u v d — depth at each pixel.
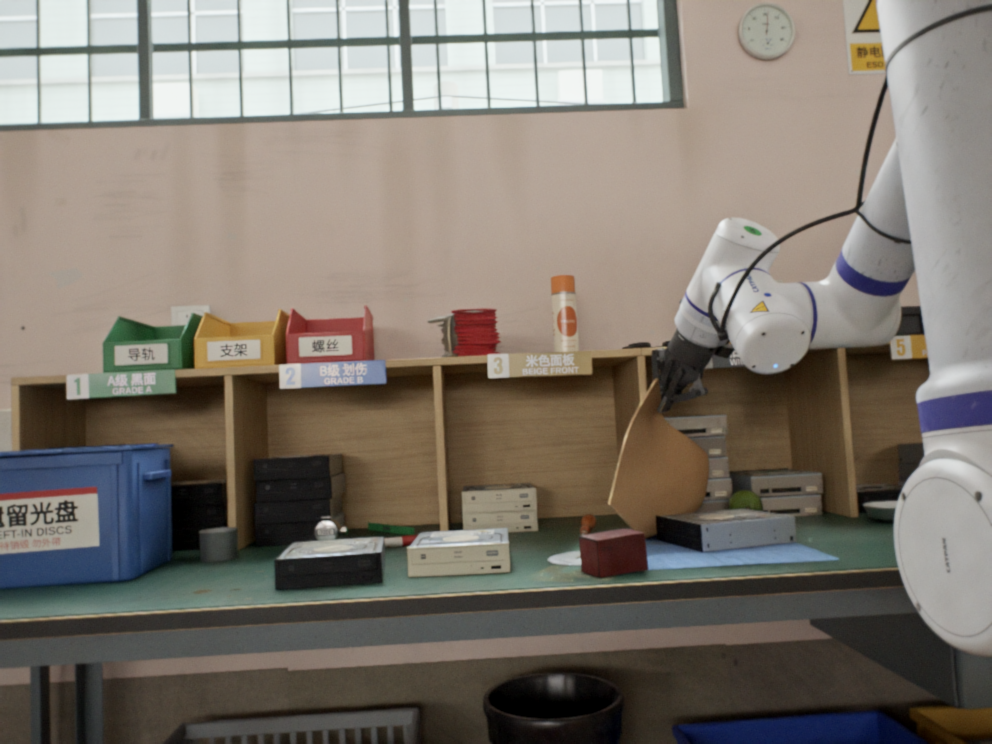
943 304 0.666
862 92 1.923
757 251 1.181
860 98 1.922
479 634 1.029
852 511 1.517
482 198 1.869
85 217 1.831
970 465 0.619
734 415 1.784
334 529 1.398
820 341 1.148
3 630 0.982
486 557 1.128
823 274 1.887
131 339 1.621
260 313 1.830
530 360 1.510
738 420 1.784
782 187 1.899
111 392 1.476
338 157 1.863
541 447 1.763
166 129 1.853
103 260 1.825
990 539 0.589
